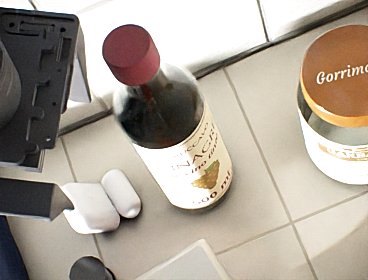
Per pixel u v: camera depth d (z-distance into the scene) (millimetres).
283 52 804
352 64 650
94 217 742
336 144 670
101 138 807
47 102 532
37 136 527
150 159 653
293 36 815
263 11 763
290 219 748
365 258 725
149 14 711
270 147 774
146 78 572
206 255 554
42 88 535
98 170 796
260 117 786
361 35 657
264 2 752
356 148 669
